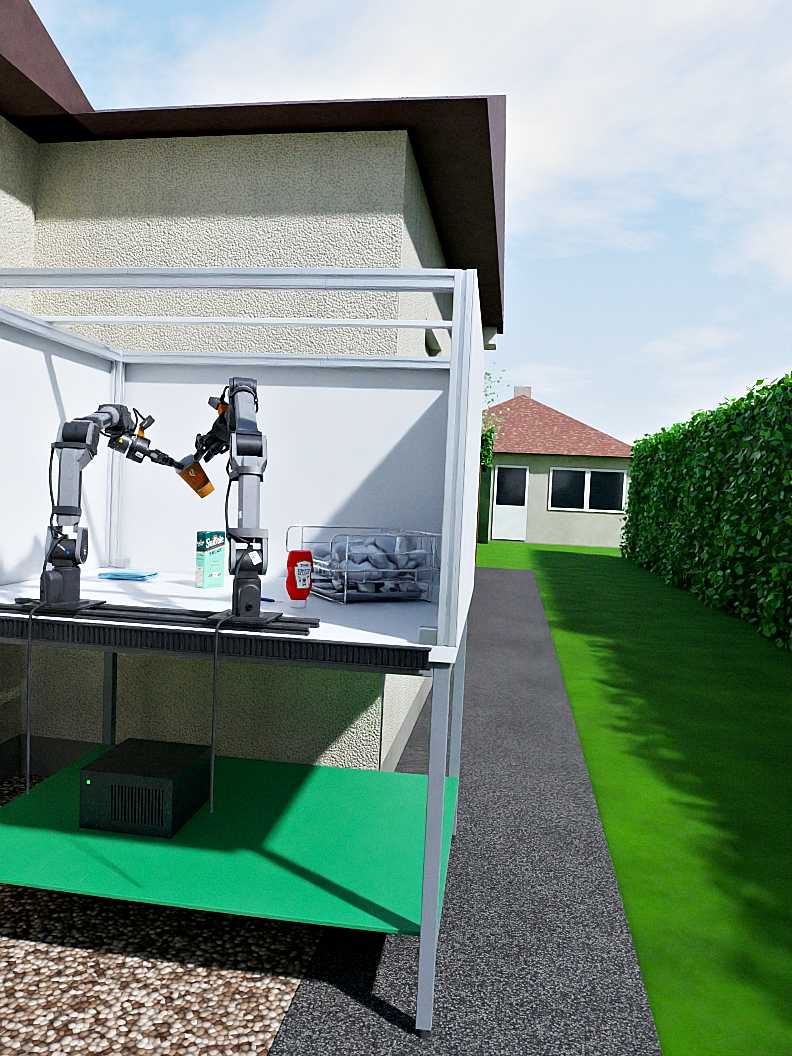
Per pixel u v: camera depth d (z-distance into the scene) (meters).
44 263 3.022
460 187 3.352
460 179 3.266
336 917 1.756
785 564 6.989
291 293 2.878
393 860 2.049
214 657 1.639
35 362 2.333
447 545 1.628
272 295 2.889
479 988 1.872
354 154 2.826
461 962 1.978
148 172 2.946
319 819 2.286
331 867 1.994
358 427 2.729
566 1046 1.675
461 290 1.615
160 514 2.832
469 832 2.768
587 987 1.890
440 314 4.255
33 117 2.829
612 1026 1.746
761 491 8.108
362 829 2.232
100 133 2.952
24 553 2.330
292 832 2.189
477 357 1.919
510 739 3.872
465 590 1.897
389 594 2.250
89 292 2.998
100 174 2.975
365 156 2.820
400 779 2.642
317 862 2.017
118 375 2.792
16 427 2.258
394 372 2.706
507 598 9.347
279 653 1.651
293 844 2.114
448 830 2.251
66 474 1.792
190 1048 1.623
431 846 1.666
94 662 3.047
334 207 2.844
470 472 1.827
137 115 2.795
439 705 1.653
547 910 2.253
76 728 3.069
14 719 3.064
